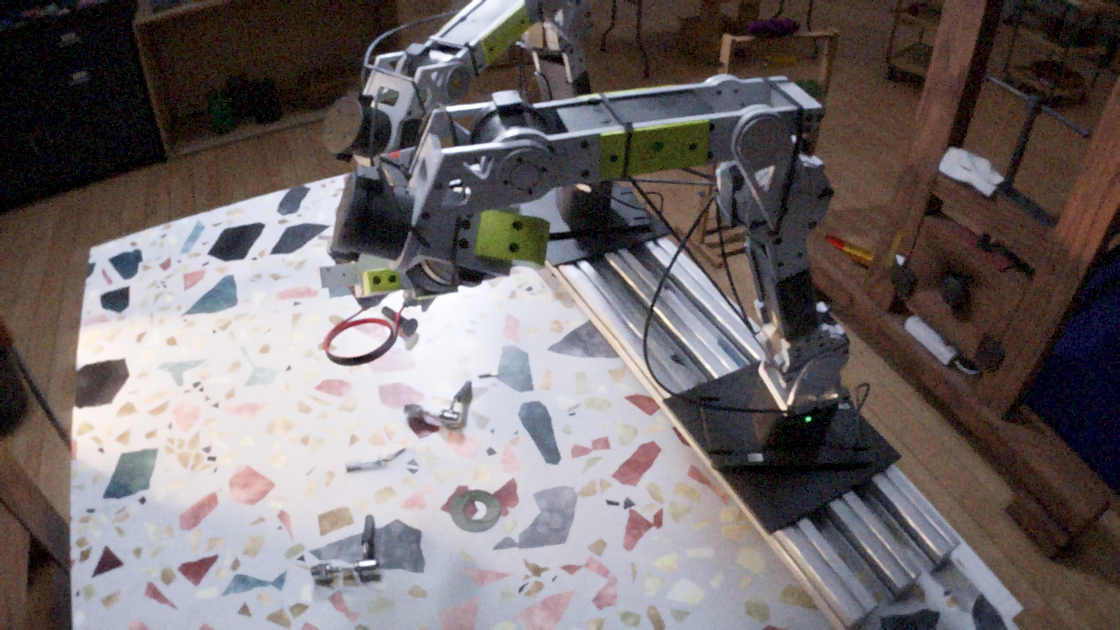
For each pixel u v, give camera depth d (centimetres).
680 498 81.6
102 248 120.2
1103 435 196.1
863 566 72.3
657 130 48.2
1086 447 192.0
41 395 107.5
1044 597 153.5
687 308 108.4
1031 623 148.2
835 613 67.6
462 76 75.5
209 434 86.9
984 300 173.2
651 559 75.2
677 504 80.9
